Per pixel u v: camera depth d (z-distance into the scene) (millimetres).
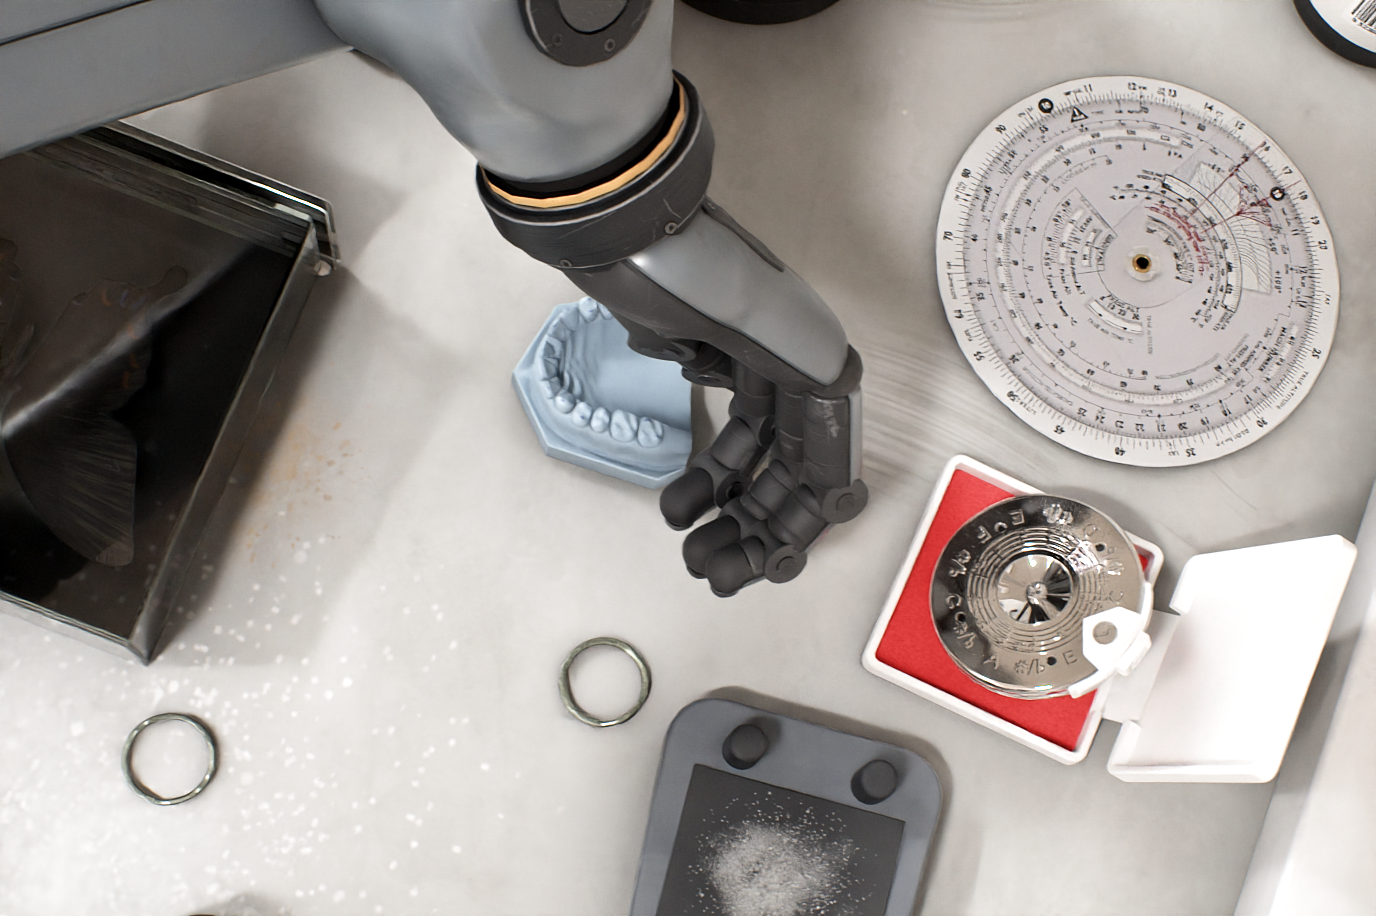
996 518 769
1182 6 852
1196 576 776
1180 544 793
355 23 561
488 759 741
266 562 750
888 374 796
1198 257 820
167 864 719
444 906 726
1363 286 830
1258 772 682
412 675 745
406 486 763
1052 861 756
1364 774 736
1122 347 806
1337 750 737
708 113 815
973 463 782
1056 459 796
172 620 740
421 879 728
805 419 684
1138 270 812
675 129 591
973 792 759
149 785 725
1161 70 844
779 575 705
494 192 601
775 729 737
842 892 724
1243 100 845
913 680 758
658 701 754
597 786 743
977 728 765
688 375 739
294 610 746
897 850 730
